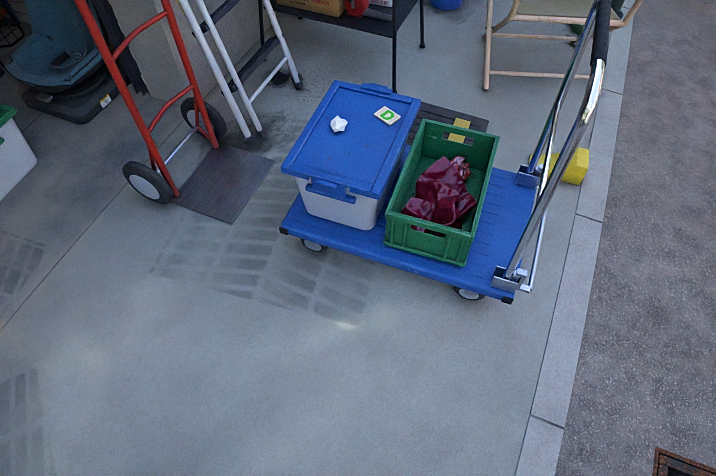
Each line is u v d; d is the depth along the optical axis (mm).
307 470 1253
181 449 1284
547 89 2101
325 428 1314
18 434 1303
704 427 1290
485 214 1516
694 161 1854
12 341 1462
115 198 1783
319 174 1290
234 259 1625
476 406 1341
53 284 1577
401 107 1458
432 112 1882
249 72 1797
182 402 1356
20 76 1892
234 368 1412
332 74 2172
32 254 1642
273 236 1676
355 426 1316
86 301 1541
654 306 1504
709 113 2013
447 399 1354
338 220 1484
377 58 2235
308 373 1402
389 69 2187
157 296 1549
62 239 1677
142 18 1729
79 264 1621
